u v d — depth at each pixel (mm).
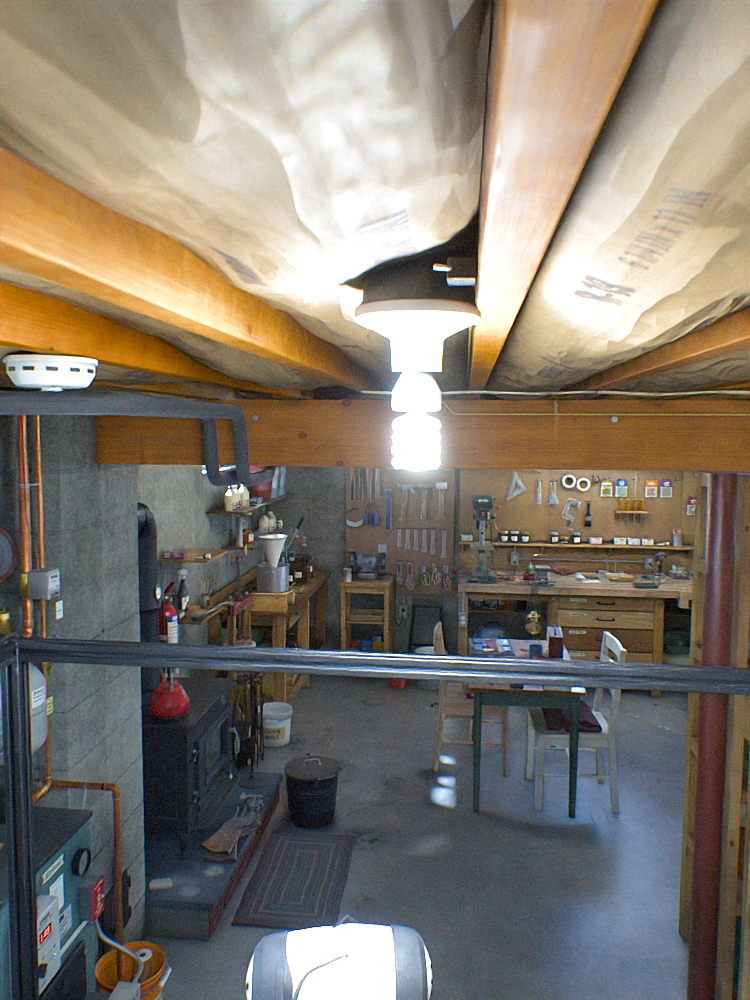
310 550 7184
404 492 6975
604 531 6864
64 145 333
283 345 1094
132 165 348
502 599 6375
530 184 331
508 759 5080
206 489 5529
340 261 593
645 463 2552
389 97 315
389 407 2633
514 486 6897
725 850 2764
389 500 6994
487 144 369
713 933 2670
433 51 296
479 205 605
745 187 390
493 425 2598
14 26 233
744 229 450
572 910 3485
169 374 1509
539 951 3209
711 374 1372
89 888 2444
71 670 2620
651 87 327
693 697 3186
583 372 1300
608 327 758
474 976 3060
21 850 1196
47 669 2444
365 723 5687
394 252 606
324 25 248
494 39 285
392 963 889
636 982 3032
